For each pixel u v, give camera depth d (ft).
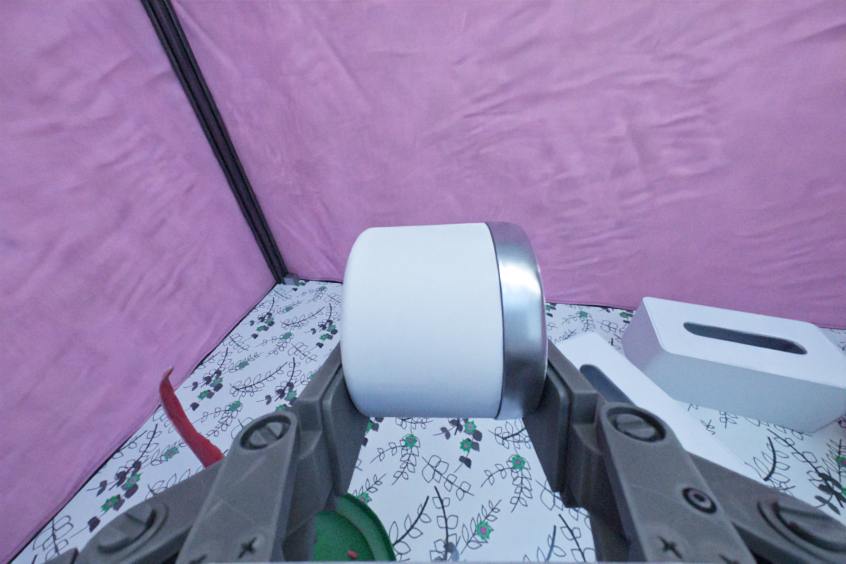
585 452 0.187
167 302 1.747
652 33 1.267
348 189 2.042
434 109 1.627
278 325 2.240
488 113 1.584
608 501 0.182
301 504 0.194
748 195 1.585
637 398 1.249
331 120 1.773
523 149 1.654
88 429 1.425
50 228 1.248
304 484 0.193
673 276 1.958
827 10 1.135
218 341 2.114
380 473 1.391
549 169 1.683
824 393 1.280
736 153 1.467
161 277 1.697
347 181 2.006
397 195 1.991
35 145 1.185
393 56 1.505
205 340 2.015
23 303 1.190
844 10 1.131
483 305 0.218
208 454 0.975
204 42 1.645
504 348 0.214
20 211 1.158
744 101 1.333
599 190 1.707
